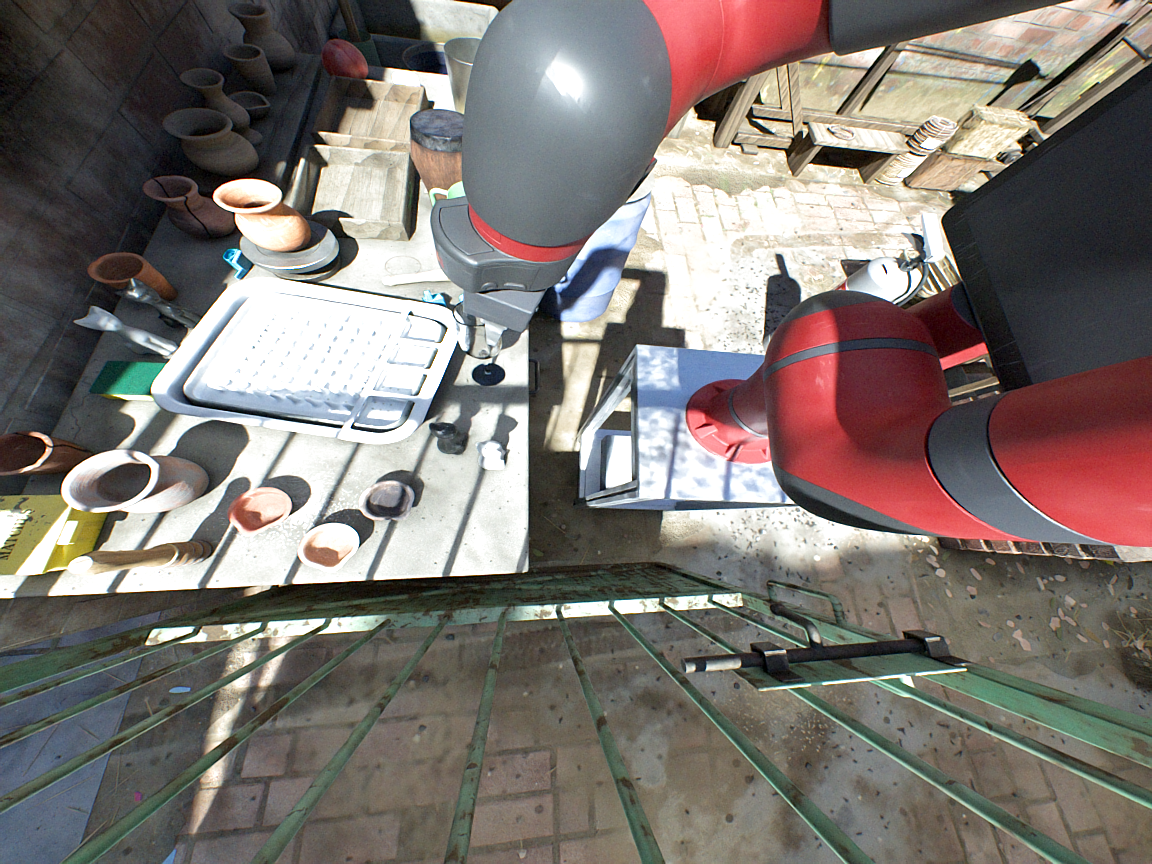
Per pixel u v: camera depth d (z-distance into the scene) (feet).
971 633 4.713
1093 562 5.313
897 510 0.799
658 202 7.033
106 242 2.104
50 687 1.455
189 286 2.172
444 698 3.794
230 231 2.299
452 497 1.913
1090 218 0.816
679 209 7.036
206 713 3.515
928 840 3.852
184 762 3.372
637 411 2.208
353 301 2.041
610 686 4.008
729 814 3.727
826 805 3.855
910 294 4.048
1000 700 1.180
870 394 0.949
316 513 1.804
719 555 4.682
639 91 0.504
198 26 2.679
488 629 4.073
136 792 3.262
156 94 2.375
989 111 6.970
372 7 4.947
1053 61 8.137
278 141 2.604
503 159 0.572
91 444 1.794
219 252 2.283
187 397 1.810
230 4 2.964
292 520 1.779
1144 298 0.720
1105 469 0.491
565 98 0.483
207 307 2.137
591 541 4.550
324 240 2.189
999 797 4.095
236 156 2.305
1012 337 0.917
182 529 1.710
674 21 0.547
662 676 4.105
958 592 4.894
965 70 8.267
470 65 2.532
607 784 3.695
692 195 7.251
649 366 2.330
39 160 1.807
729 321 6.143
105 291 2.096
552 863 3.438
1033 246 0.908
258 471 1.843
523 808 3.553
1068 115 8.014
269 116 2.685
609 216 0.713
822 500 0.976
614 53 0.469
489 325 1.339
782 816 3.774
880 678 1.221
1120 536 0.532
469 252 0.812
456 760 3.625
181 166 2.551
